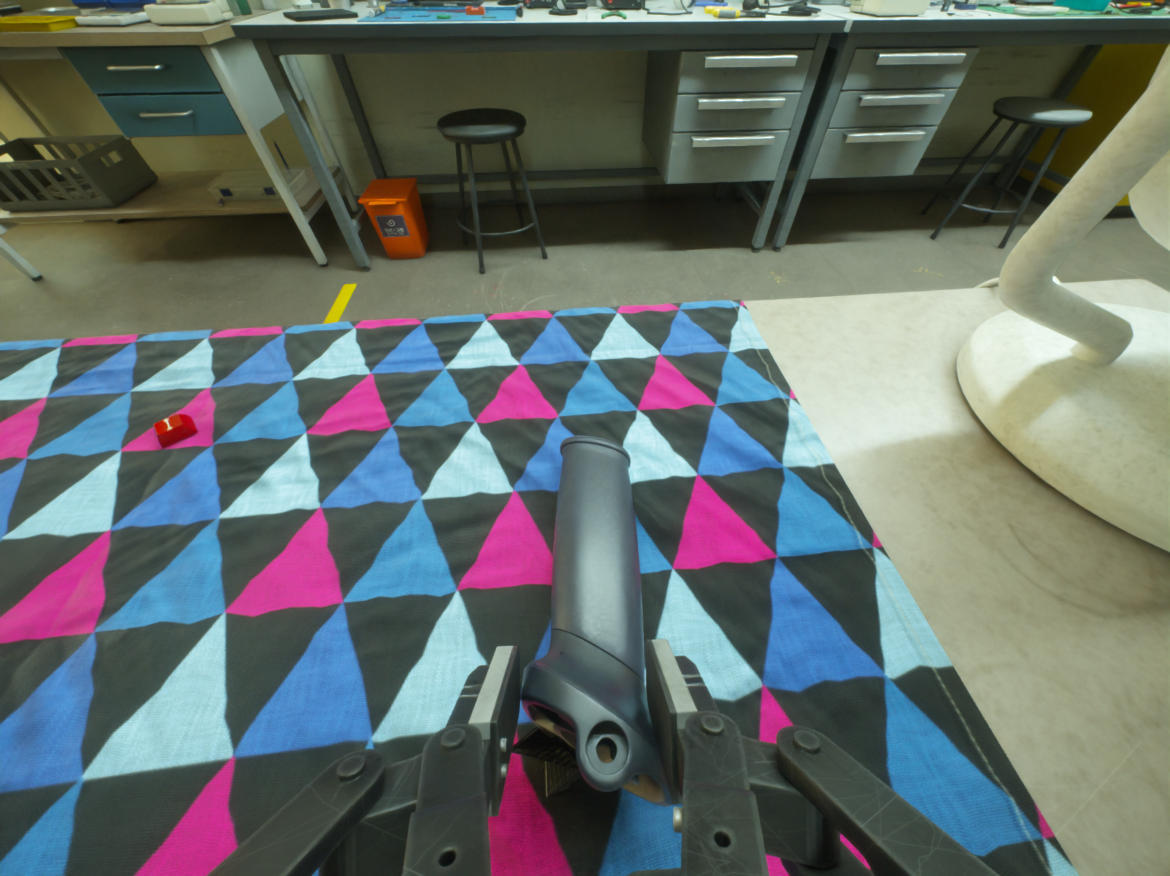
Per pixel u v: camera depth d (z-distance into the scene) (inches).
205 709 6.30
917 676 6.62
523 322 12.57
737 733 3.53
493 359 11.54
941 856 2.50
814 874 3.11
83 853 5.30
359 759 3.26
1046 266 7.34
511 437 9.76
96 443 9.59
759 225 69.89
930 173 89.93
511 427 9.96
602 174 81.02
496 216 82.37
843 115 58.17
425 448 9.54
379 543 8.03
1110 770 5.90
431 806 2.90
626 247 74.29
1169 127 5.69
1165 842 5.43
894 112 58.53
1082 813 5.61
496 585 7.52
